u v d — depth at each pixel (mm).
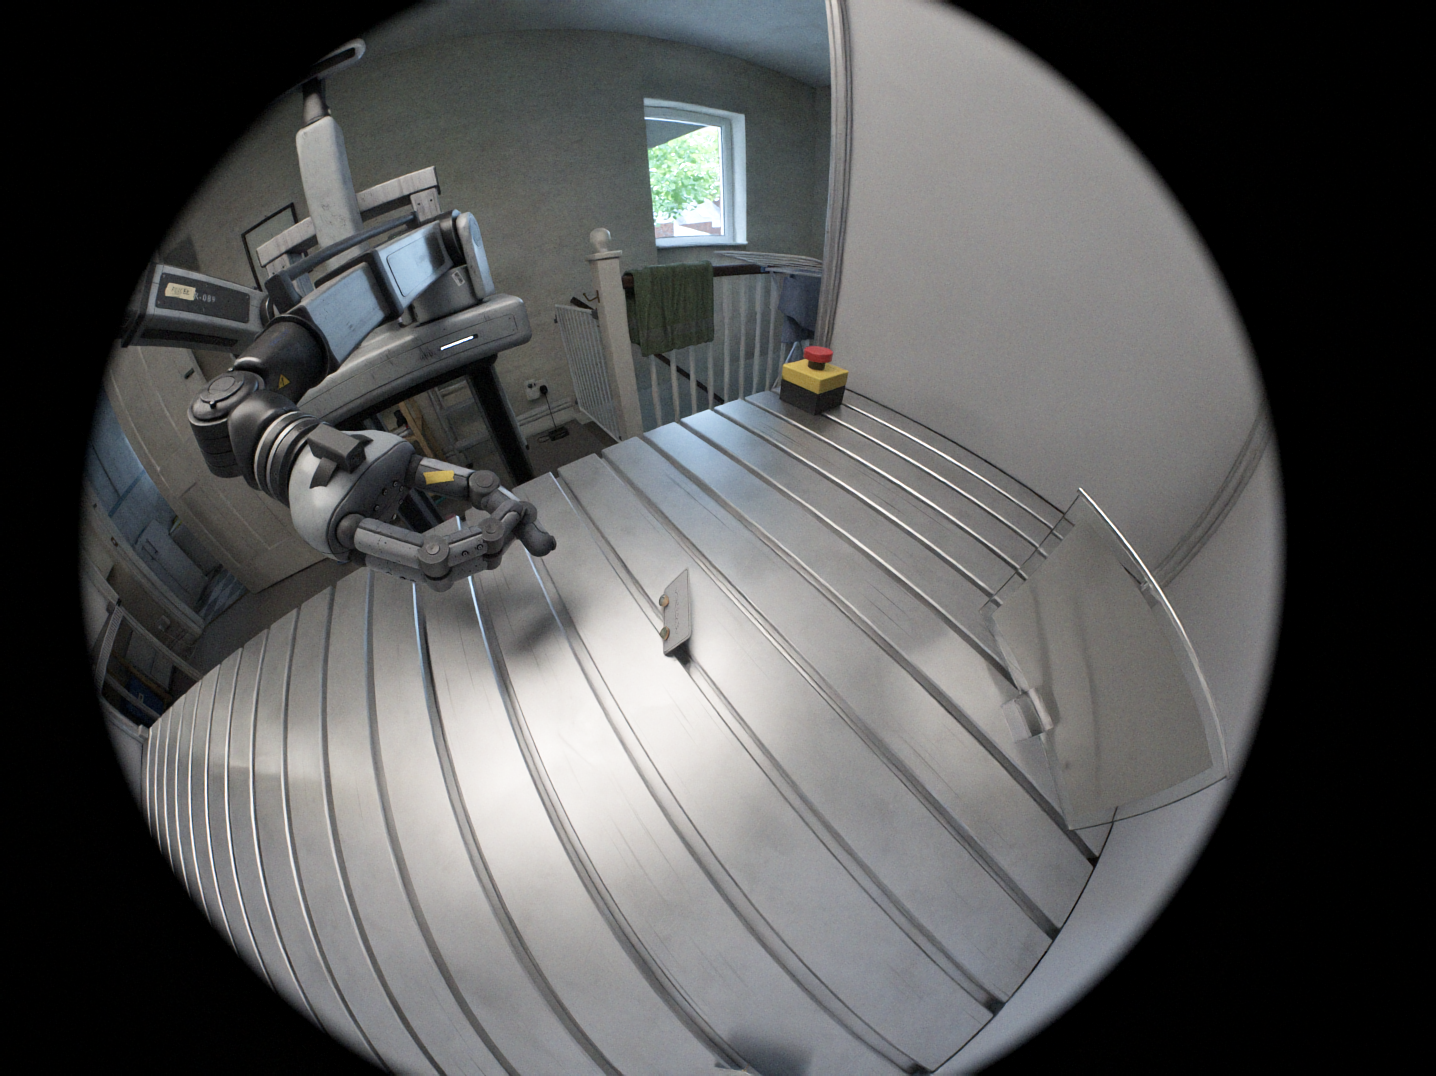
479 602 267
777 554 289
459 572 180
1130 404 170
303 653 218
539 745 182
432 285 404
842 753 169
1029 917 74
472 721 190
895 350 396
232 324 197
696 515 310
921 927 96
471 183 1018
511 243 1343
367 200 333
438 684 207
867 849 132
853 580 251
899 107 174
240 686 183
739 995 86
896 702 185
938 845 124
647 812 156
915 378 393
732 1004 83
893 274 336
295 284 344
